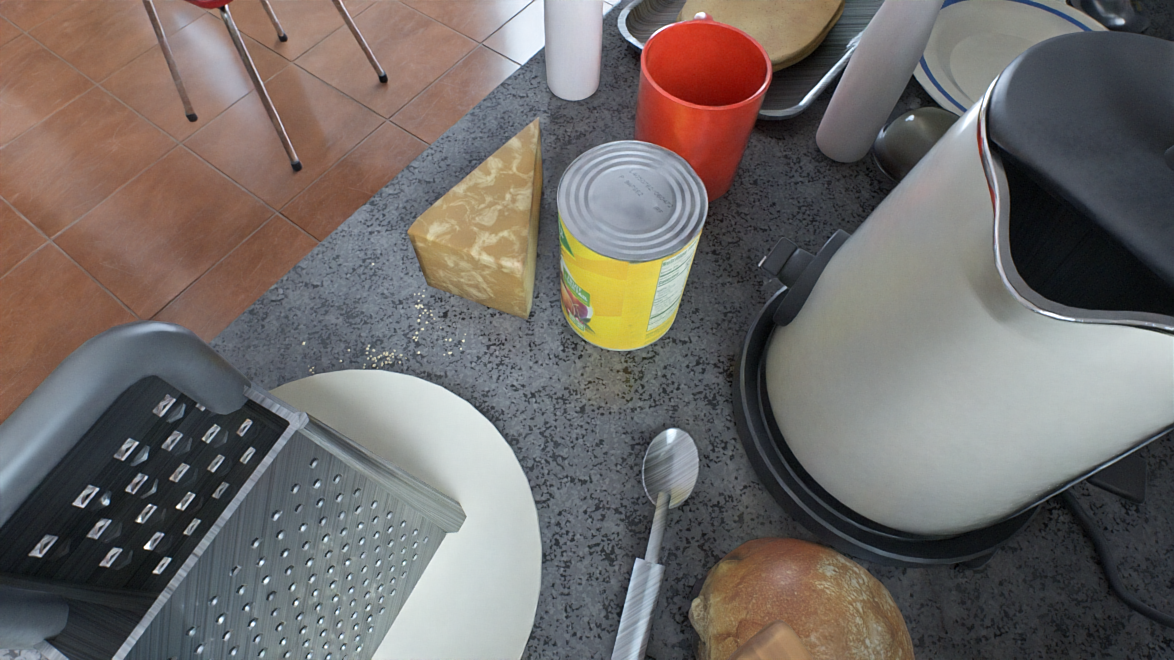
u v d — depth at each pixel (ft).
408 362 1.242
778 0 1.724
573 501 1.123
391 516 0.848
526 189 1.200
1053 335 0.578
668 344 1.276
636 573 1.031
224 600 0.585
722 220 1.428
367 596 0.867
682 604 1.047
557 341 1.272
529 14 6.157
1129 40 0.661
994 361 0.652
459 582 1.042
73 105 5.447
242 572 0.594
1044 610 1.054
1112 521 1.128
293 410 0.907
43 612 0.493
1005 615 1.049
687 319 1.304
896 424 0.818
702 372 1.249
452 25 6.053
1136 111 0.593
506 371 1.238
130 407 0.625
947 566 1.085
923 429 0.790
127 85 5.576
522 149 1.248
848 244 0.927
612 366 1.250
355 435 1.148
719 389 1.232
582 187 1.041
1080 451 0.708
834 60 1.731
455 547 1.068
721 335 1.289
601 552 1.083
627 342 1.234
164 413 0.675
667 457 1.160
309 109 5.478
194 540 0.842
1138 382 0.587
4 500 0.417
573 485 1.137
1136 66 0.630
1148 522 1.128
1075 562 1.092
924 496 0.892
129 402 0.620
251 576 0.610
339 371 1.162
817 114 1.642
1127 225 0.549
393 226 1.396
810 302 0.993
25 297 4.524
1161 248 0.536
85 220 4.863
